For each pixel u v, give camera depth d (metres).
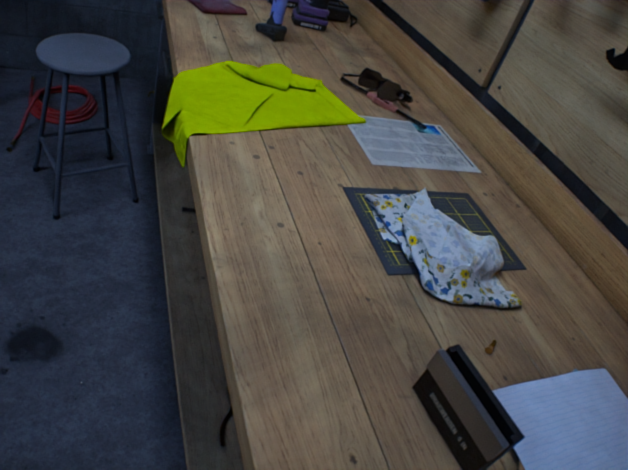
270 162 0.899
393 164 1.019
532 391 0.621
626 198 0.822
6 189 1.895
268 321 0.618
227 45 1.283
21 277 1.603
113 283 1.697
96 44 1.715
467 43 1.224
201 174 0.815
